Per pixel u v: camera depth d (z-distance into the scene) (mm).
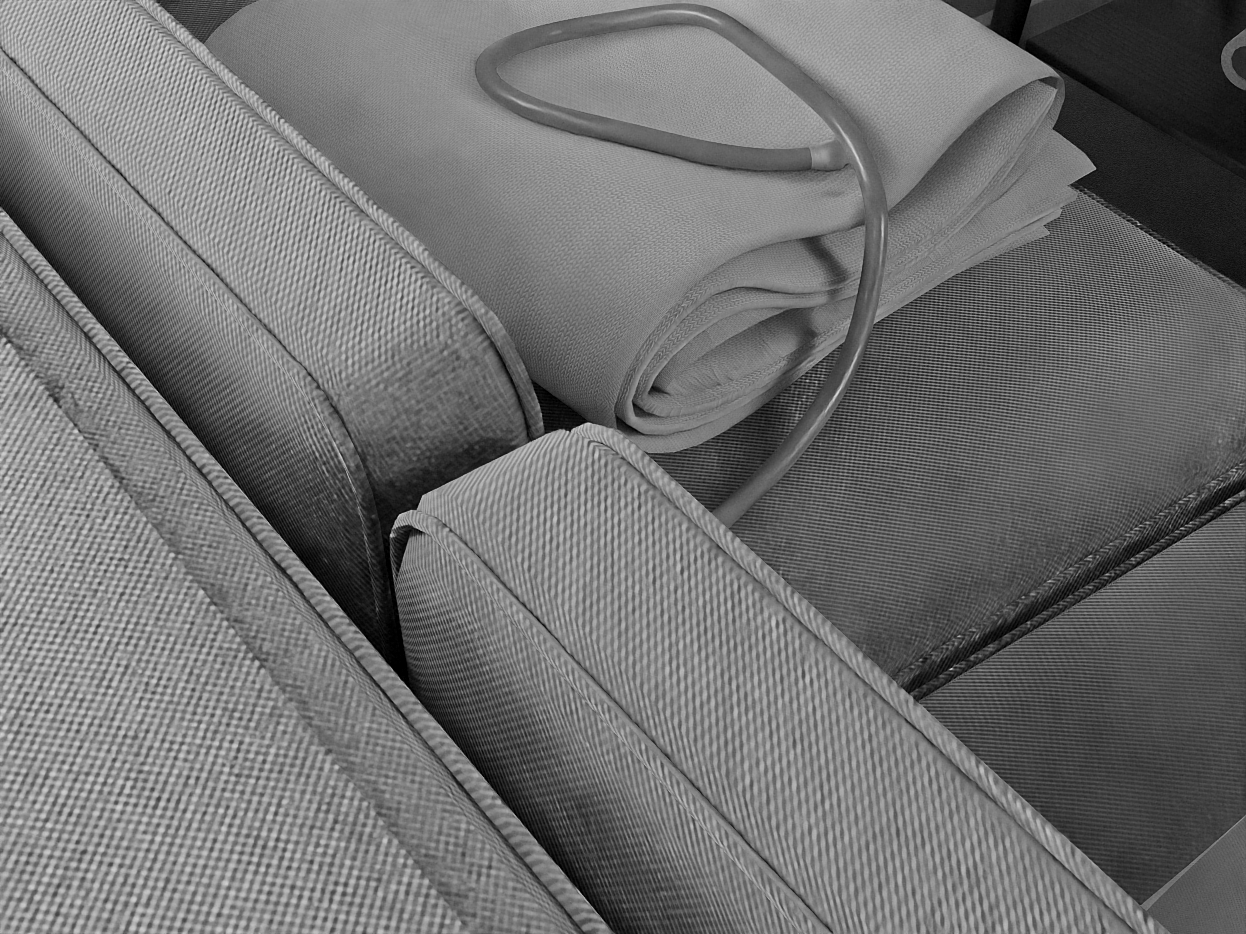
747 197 1097
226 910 501
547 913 514
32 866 513
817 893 545
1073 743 956
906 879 545
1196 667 988
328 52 1204
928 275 1181
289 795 528
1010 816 566
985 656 1023
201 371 767
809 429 1092
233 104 835
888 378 1147
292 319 728
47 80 856
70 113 840
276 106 1202
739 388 1108
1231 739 950
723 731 584
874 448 1106
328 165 803
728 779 571
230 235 767
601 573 633
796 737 582
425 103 1155
